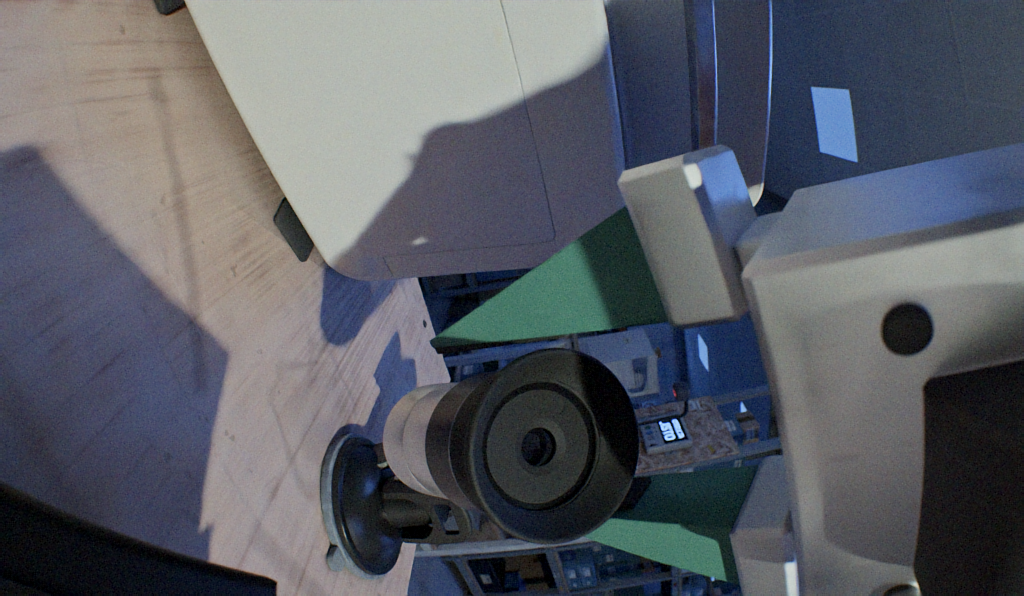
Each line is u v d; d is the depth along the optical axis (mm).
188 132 136
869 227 53
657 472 2413
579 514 107
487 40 133
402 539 190
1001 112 1654
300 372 183
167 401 110
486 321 108
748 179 219
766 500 95
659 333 7054
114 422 90
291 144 162
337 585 159
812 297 53
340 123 156
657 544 105
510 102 149
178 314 122
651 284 84
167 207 124
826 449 57
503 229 189
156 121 120
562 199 177
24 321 71
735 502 99
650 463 2448
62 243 84
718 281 75
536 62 138
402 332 314
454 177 172
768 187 5071
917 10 1958
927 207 52
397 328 306
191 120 137
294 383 177
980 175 58
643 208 77
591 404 118
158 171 121
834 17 2823
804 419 58
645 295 86
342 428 205
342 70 141
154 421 103
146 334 108
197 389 123
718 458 2386
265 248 176
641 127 204
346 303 240
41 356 74
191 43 136
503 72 141
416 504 188
